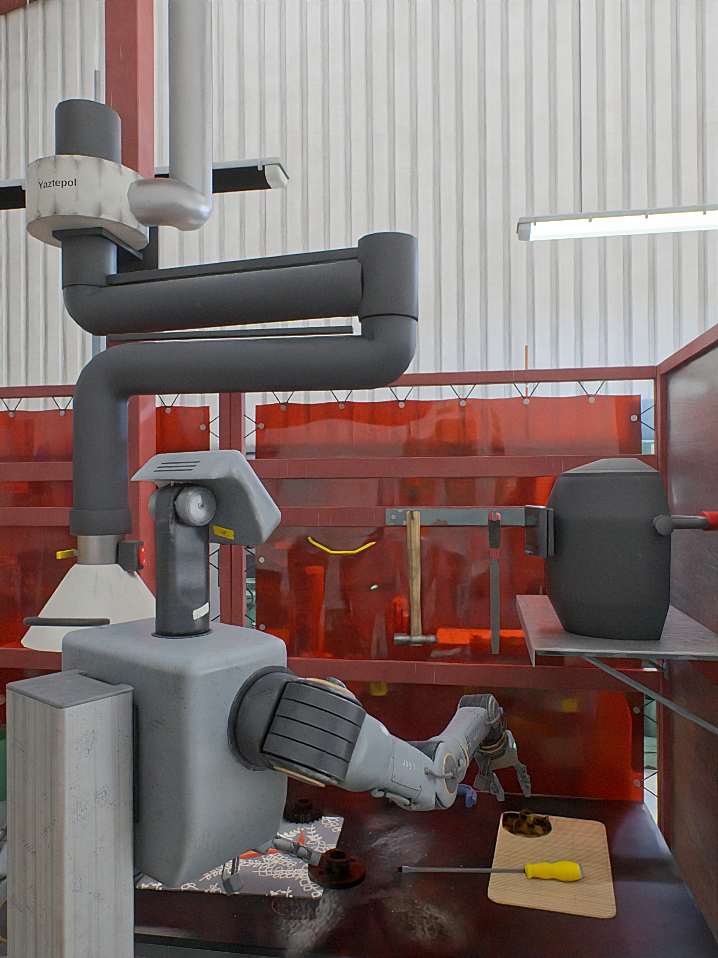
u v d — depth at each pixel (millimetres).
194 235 5752
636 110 5196
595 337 5237
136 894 1280
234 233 5697
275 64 5647
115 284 1599
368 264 1367
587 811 1594
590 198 5246
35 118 5989
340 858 1355
